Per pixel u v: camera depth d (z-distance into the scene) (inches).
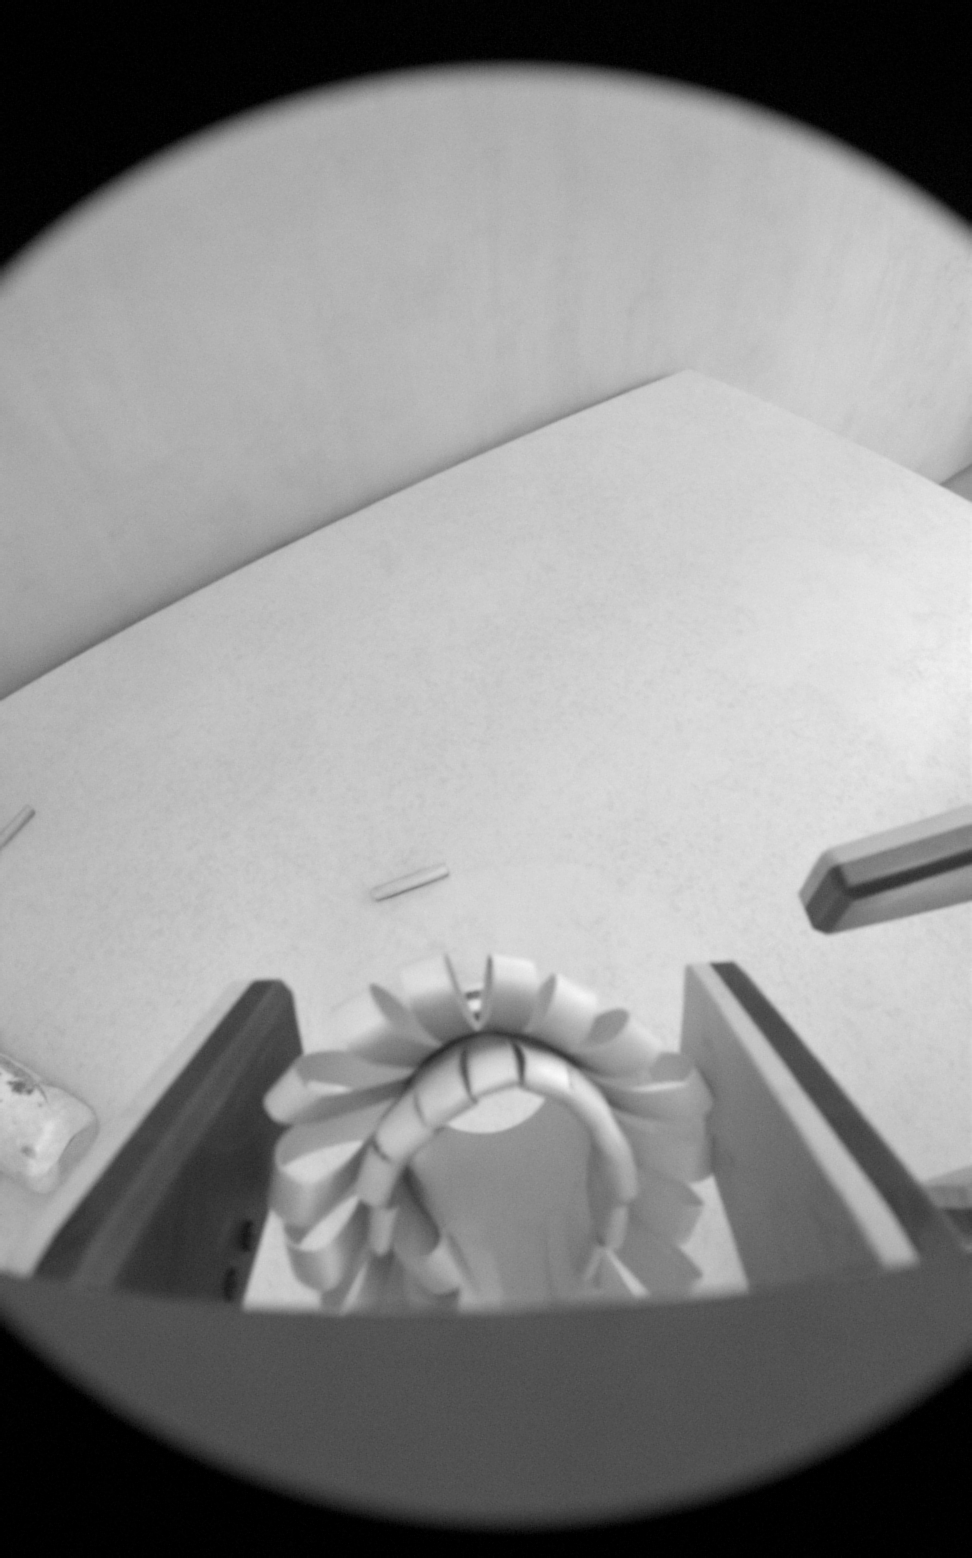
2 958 17.32
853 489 27.98
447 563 26.03
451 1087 2.86
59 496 21.66
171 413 22.30
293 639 23.99
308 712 21.90
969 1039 14.85
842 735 20.22
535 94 20.96
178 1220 2.18
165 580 26.59
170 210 17.52
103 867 18.88
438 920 17.44
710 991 3.36
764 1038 2.88
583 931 17.06
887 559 25.08
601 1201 3.12
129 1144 2.25
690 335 35.46
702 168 27.71
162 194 16.95
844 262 38.56
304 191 19.60
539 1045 3.74
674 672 22.06
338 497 29.24
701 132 26.01
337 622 24.38
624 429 31.55
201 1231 2.34
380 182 20.82
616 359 33.55
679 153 26.42
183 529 25.63
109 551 24.22
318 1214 2.82
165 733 21.74
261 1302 12.62
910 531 26.12
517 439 31.41
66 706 22.81
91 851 19.22
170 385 21.61
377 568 26.10
